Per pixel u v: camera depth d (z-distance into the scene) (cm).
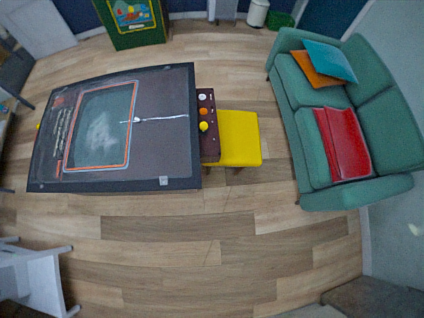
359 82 79.3
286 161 123.7
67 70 154.6
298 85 93.1
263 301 94.1
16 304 78.0
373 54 64.9
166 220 110.7
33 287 69.6
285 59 100.8
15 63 173.6
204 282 98.9
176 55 154.9
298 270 100.1
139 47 160.5
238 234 108.6
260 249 105.5
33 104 141.2
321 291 93.8
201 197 115.6
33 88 149.4
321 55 77.9
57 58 164.4
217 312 92.0
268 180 119.4
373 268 85.8
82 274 95.8
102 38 170.7
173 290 96.6
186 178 54.5
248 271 101.1
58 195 112.7
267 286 97.5
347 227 108.1
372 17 66.2
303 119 88.2
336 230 107.8
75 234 104.6
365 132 82.1
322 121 83.1
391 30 56.7
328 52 77.4
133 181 53.9
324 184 77.4
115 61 154.4
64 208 109.9
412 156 51.2
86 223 107.7
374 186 58.0
